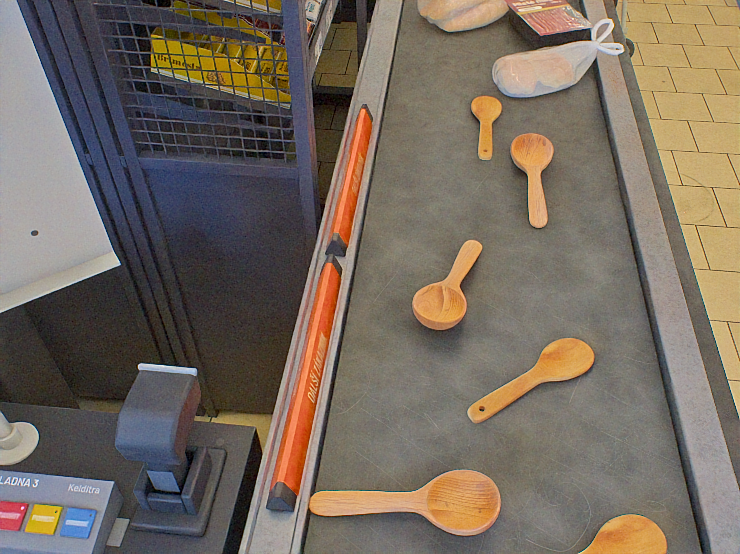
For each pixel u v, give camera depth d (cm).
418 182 122.5
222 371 168.6
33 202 67.9
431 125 135.1
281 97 117.0
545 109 139.0
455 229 113.7
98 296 152.9
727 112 285.4
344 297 100.3
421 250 110.2
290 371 92.7
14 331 93.1
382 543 76.9
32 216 68.7
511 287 104.4
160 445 70.1
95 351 168.6
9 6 56.3
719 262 223.8
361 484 81.9
